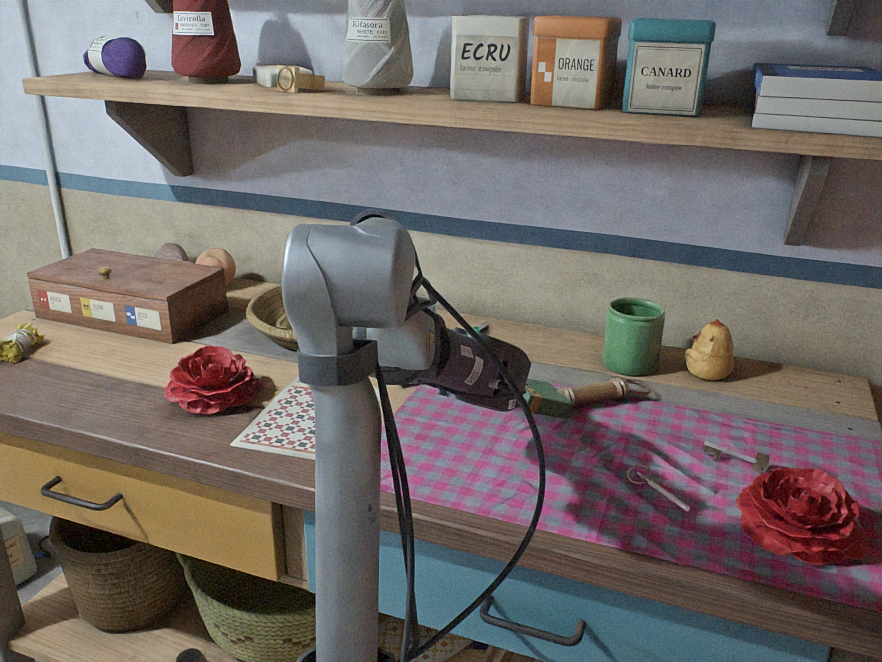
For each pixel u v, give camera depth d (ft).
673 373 4.067
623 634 2.869
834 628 2.486
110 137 5.299
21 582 6.131
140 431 3.446
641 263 4.330
